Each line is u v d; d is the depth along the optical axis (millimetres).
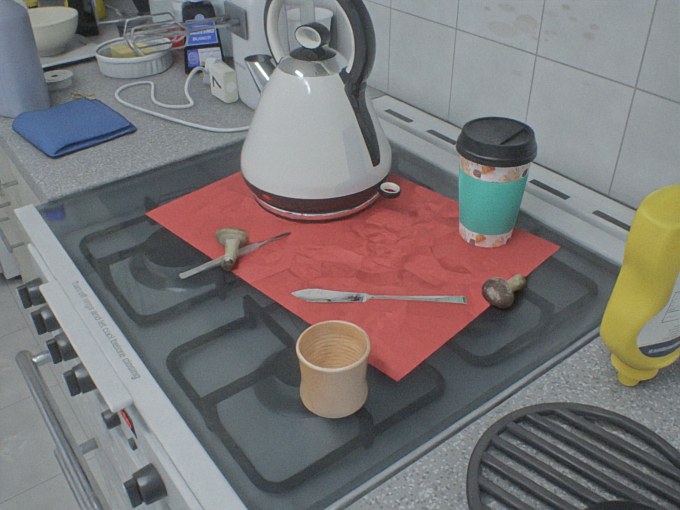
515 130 717
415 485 501
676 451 501
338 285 709
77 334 642
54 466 1598
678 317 509
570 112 859
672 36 713
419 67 1064
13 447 1645
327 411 548
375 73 1162
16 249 1975
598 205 835
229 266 719
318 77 747
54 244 771
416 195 865
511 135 707
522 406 565
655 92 753
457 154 956
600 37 785
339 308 677
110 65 1225
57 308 675
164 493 616
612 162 834
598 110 824
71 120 1028
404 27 1059
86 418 1004
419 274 724
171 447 528
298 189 770
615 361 569
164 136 1023
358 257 751
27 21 1037
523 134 717
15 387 1816
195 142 1003
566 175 901
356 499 509
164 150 982
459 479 505
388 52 1113
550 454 506
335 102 752
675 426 543
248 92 1078
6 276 2164
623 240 774
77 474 719
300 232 795
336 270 731
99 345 629
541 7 837
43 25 1238
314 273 727
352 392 543
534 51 871
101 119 1027
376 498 492
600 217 797
